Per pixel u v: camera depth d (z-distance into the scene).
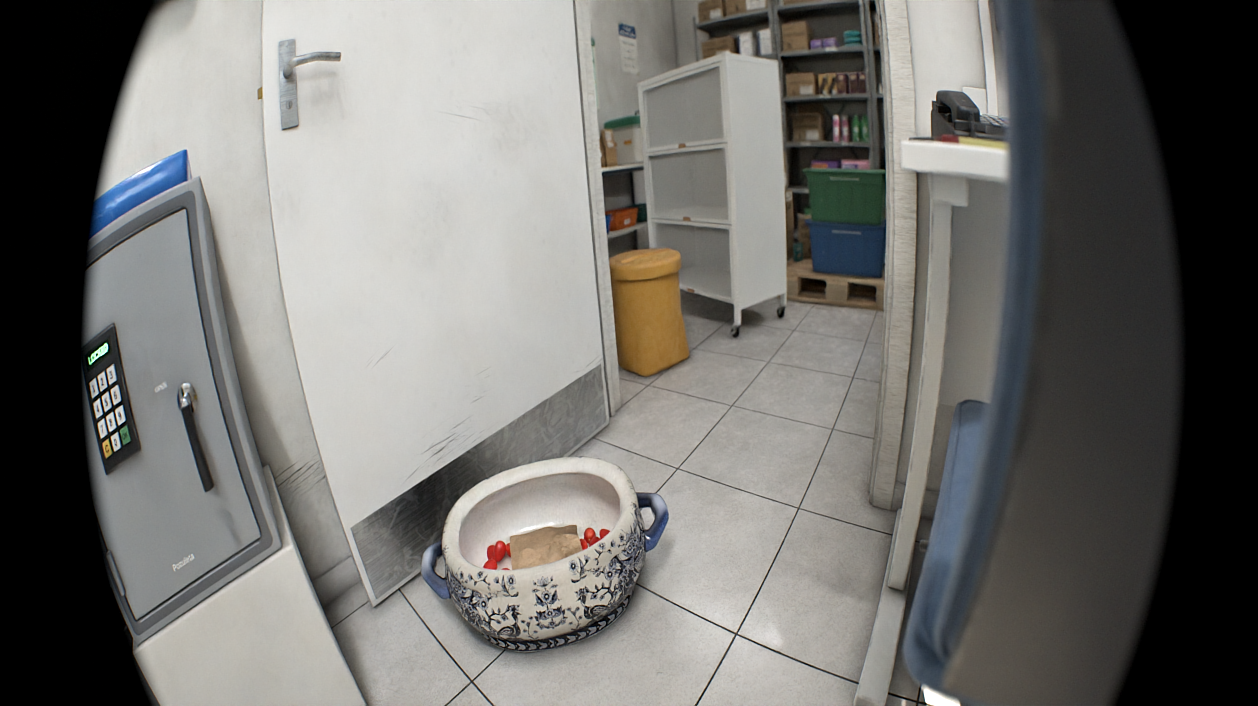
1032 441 0.140
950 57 0.711
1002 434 0.174
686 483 1.318
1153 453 0.085
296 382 0.871
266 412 0.806
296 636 0.568
